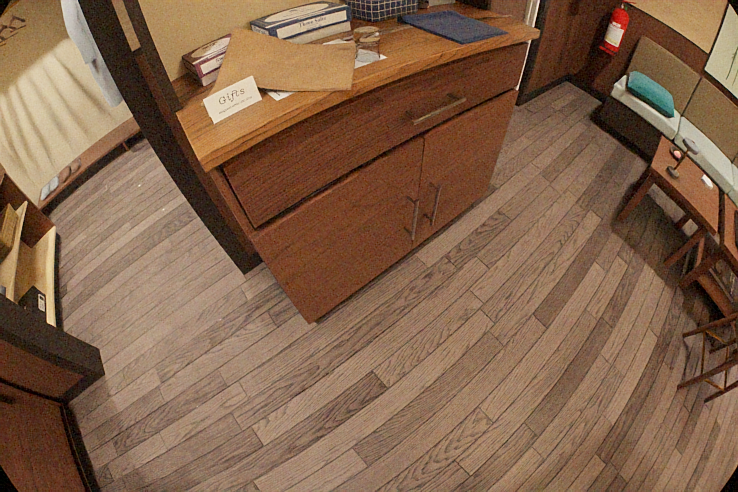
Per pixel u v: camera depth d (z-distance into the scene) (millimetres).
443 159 888
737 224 798
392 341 1100
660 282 1125
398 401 976
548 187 1492
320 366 1056
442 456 855
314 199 653
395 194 846
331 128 538
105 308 1185
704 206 875
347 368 1050
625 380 904
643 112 1421
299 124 496
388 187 799
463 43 573
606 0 1415
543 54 1649
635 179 1531
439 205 1099
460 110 765
